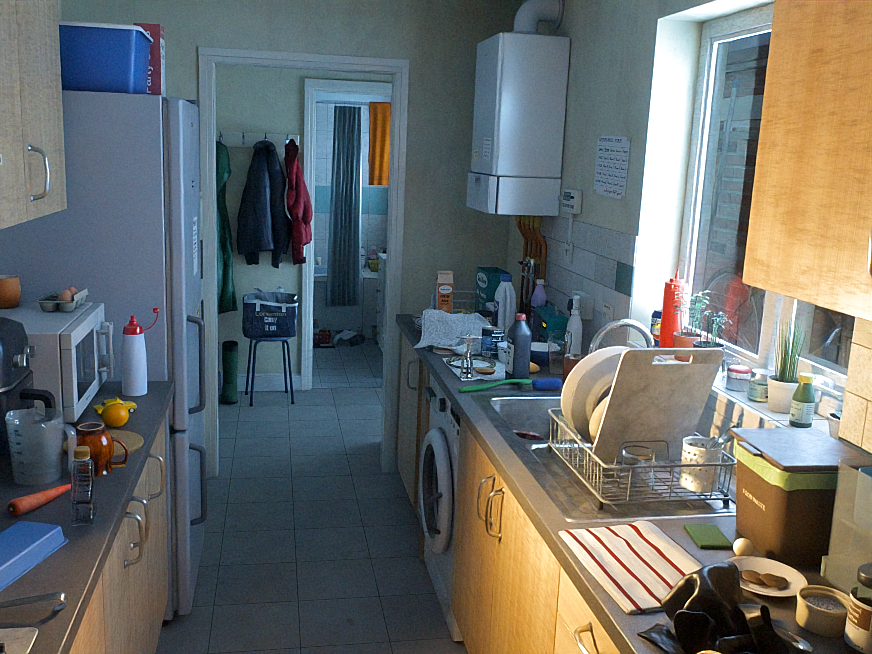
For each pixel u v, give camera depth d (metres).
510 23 4.112
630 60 2.852
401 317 3.902
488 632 2.375
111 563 1.852
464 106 4.154
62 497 1.817
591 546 1.681
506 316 3.427
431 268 4.290
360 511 3.971
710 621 1.306
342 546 3.617
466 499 2.652
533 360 3.090
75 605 1.403
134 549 2.160
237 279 5.654
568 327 3.106
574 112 3.382
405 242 4.239
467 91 4.142
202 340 2.788
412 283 4.288
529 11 3.509
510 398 2.691
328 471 4.440
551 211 3.544
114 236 2.643
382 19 4.001
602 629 1.556
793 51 1.437
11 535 1.563
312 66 3.977
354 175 7.175
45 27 2.310
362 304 7.487
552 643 1.833
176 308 2.722
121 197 2.624
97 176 2.599
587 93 3.243
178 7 3.831
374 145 7.145
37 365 2.200
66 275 2.641
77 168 2.584
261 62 3.933
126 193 2.624
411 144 4.145
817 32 1.373
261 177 5.383
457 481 2.782
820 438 1.747
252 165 5.400
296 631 2.972
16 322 2.093
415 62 4.069
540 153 3.485
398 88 4.069
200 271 3.268
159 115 2.595
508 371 2.850
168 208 2.666
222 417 5.232
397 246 4.217
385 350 4.353
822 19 1.361
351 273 7.332
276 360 5.814
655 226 2.788
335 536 3.706
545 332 3.277
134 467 1.999
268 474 4.366
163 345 2.739
